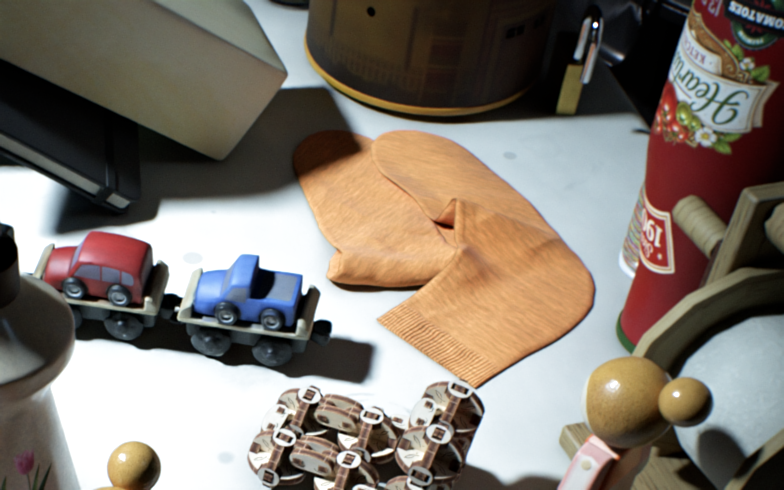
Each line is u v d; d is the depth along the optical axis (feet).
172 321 2.231
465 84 2.725
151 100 2.490
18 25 2.307
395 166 2.633
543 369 2.250
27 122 2.366
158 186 2.567
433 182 2.592
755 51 1.845
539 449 2.113
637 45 3.763
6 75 2.394
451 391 1.907
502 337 2.290
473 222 2.437
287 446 1.958
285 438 1.966
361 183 2.596
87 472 2.023
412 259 2.392
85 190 2.441
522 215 2.541
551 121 2.805
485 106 2.774
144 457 1.507
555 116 2.819
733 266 1.820
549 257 2.441
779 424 1.731
